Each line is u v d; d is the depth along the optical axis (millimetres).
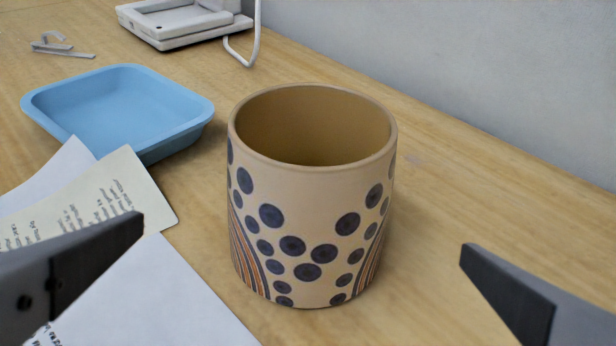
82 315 240
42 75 461
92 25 576
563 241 297
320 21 531
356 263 234
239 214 228
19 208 299
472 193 334
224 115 410
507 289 105
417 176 348
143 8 567
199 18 525
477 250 127
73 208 298
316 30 542
